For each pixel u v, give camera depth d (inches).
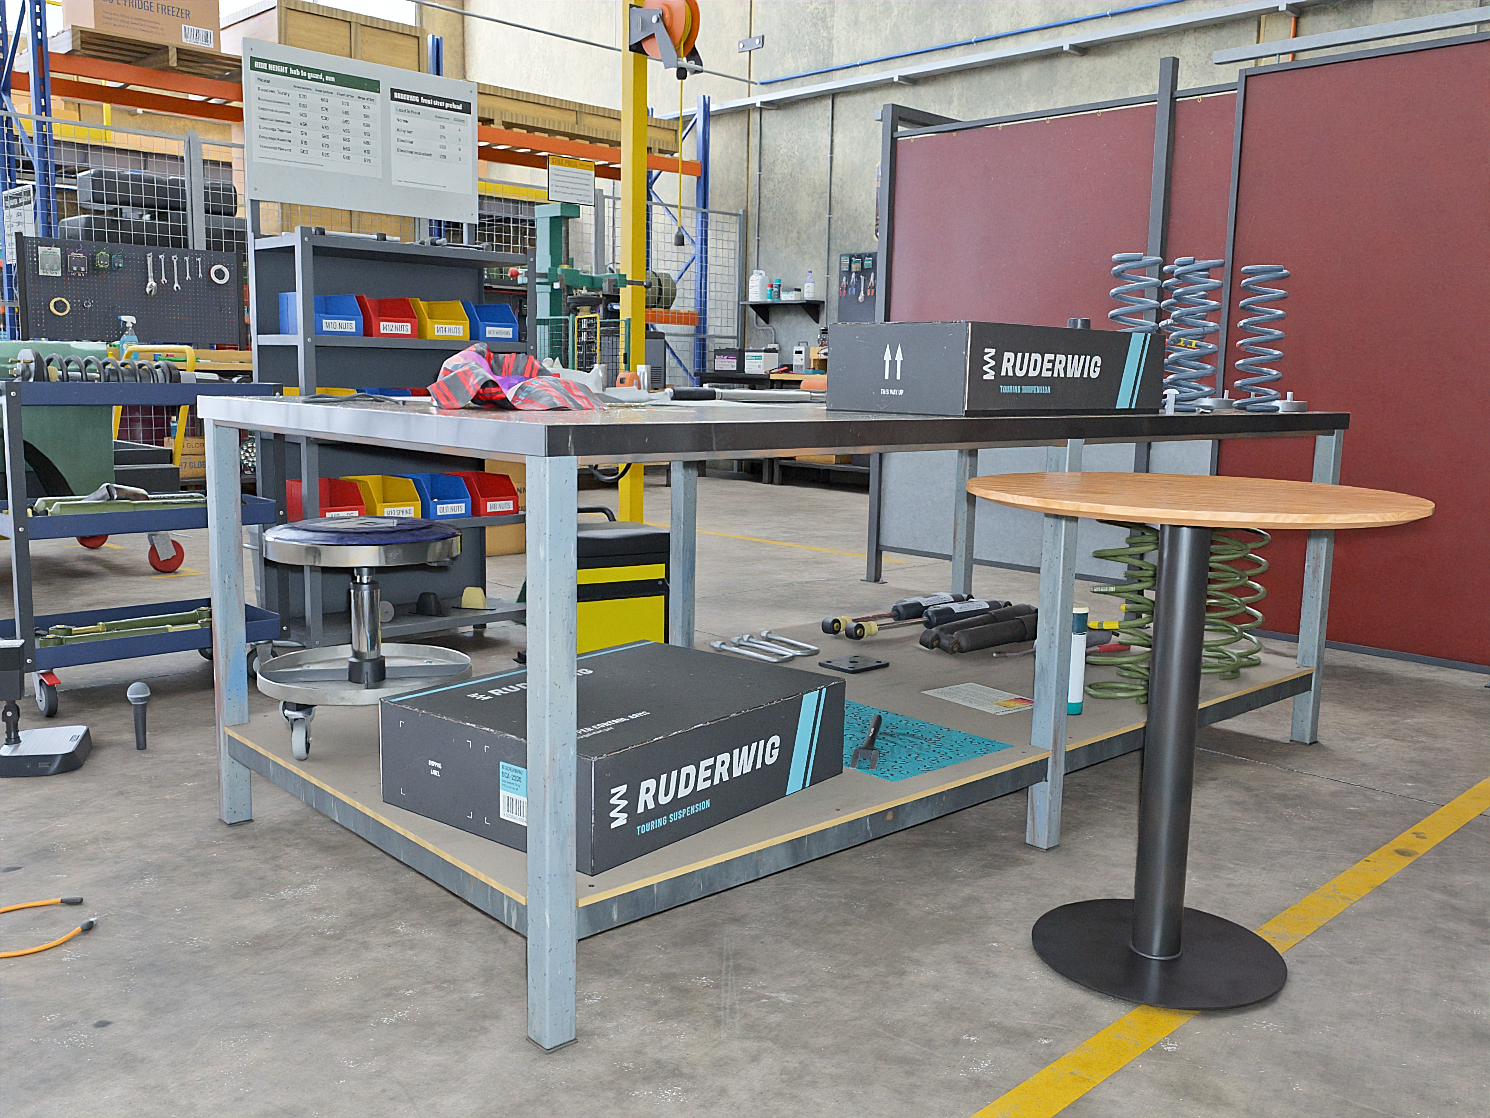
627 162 203.61
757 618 191.40
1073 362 96.30
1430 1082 68.12
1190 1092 66.66
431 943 81.85
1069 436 94.72
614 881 71.65
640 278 206.57
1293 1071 68.91
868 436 79.91
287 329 151.27
